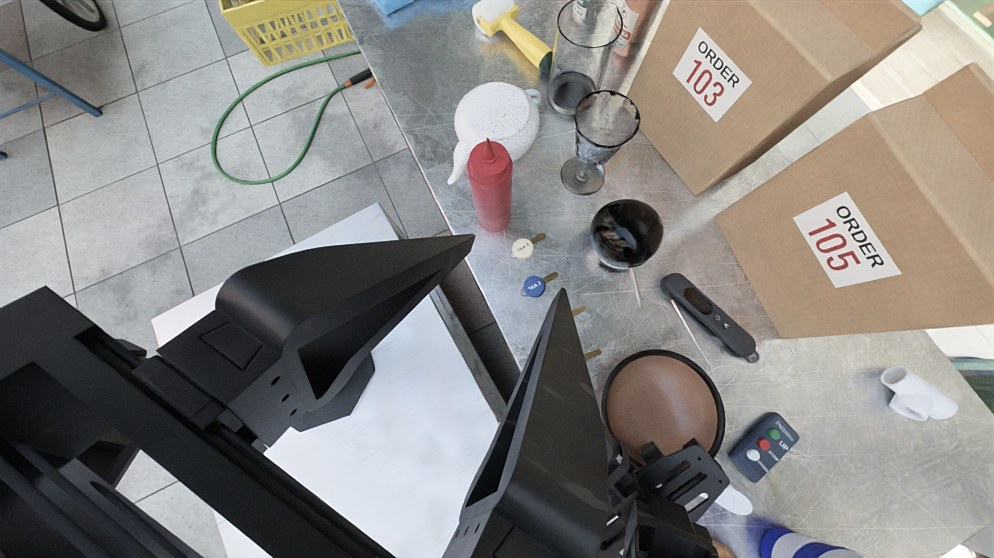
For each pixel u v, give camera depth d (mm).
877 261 355
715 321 502
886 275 352
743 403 492
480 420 633
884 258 348
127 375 72
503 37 661
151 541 75
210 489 62
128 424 65
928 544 446
